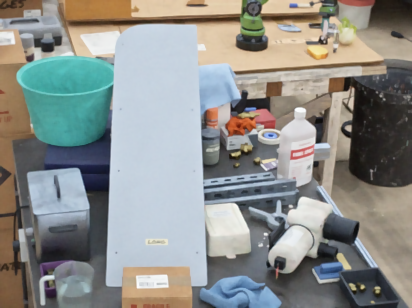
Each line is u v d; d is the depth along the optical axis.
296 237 2.749
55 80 3.413
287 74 4.354
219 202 3.075
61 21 4.899
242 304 2.598
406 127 4.942
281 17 5.013
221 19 4.948
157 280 2.562
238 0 5.094
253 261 2.836
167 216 2.854
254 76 4.308
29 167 3.335
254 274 2.773
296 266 2.711
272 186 3.165
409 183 5.168
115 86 3.181
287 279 2.756
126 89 3.175
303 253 2.742
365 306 2.578
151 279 2.566
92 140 3.271
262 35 4.593
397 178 5.114
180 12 4.870
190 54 3.297
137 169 2.961
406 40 7.354
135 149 3.012
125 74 3.219
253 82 4.323
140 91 3.173
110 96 3.246
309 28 4.865
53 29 4.512
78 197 2.772
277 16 5.026
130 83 3.194
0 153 3.633
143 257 2.756
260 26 4.504
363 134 5.069
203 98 3.513
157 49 3.304
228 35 4.724
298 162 3.215
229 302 2.574
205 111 3.547
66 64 3.409
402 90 5.315
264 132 3.635
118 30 4.736
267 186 3.159
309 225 2.797
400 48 7.183
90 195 3.167
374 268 2.738
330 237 2.844
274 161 3.420
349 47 4.625
